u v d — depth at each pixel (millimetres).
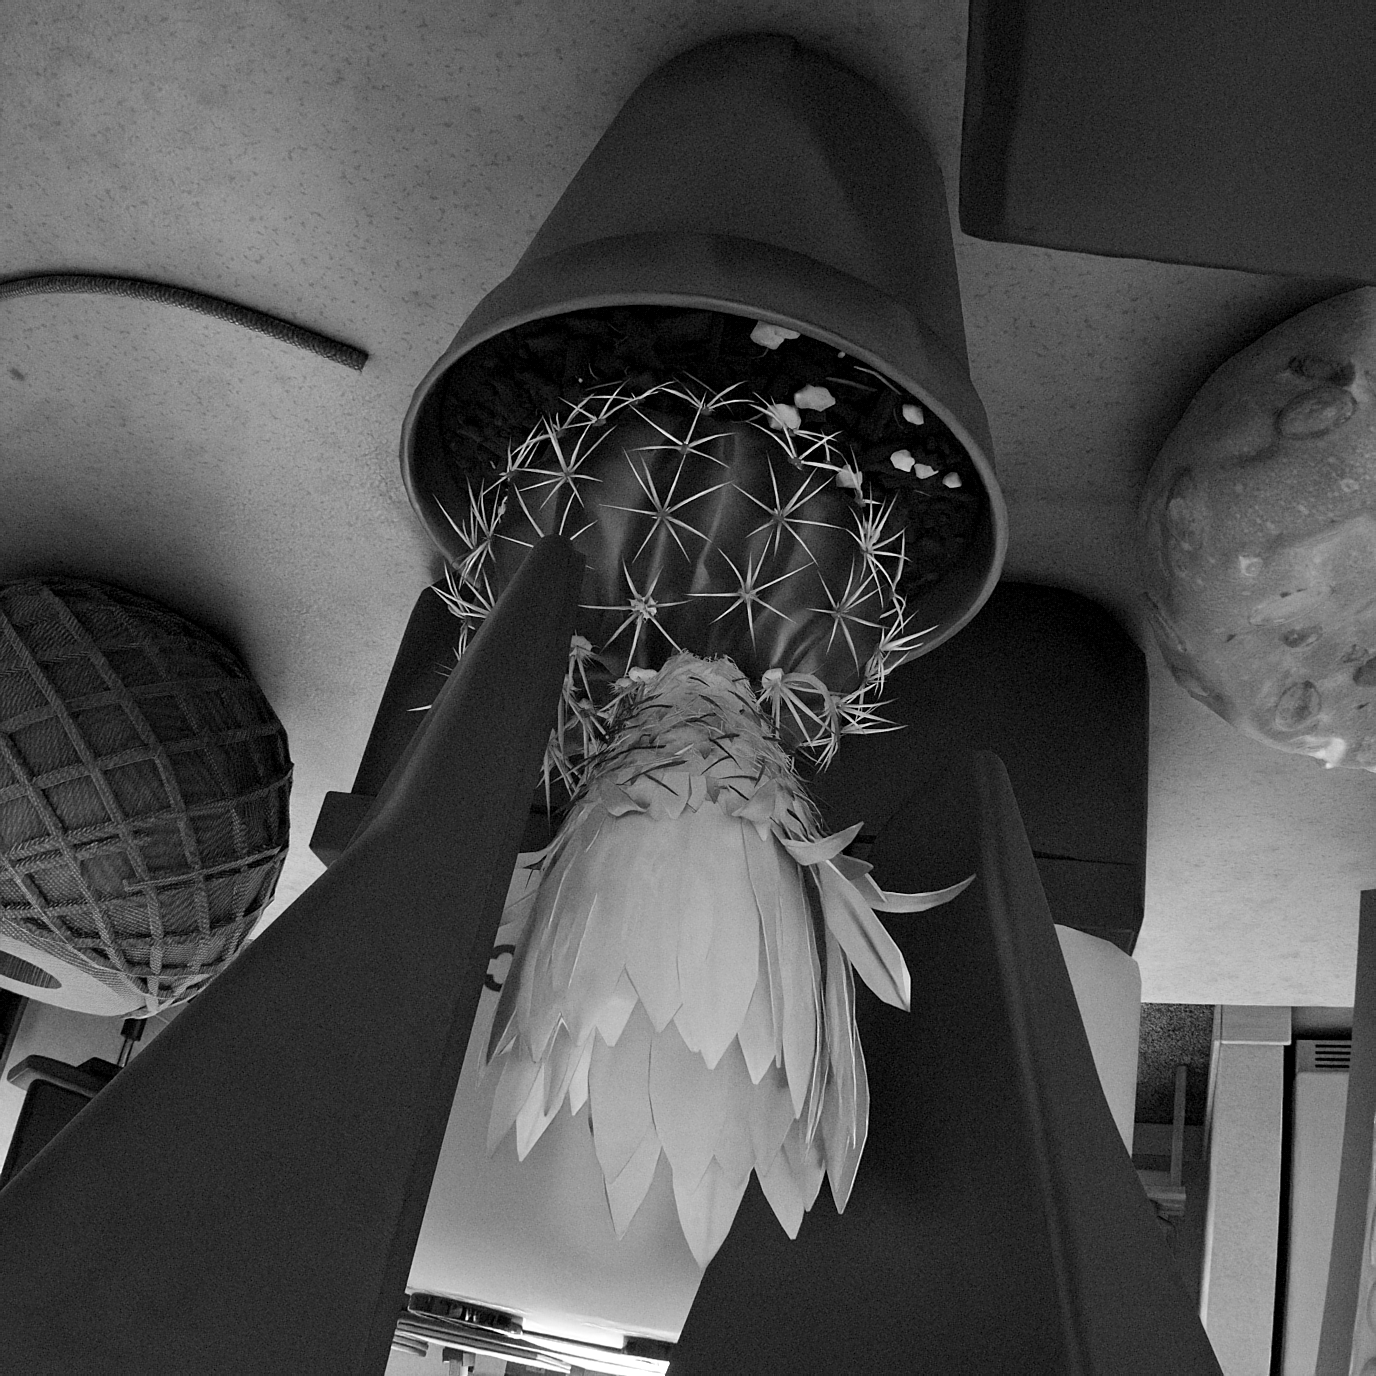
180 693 244
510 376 116
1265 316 153
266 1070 53
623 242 107
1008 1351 68
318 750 306
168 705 243
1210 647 164
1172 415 170
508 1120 90
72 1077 2802
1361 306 136
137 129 159
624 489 106
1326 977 313
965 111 83
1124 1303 68
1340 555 148
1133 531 191
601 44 139
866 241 113
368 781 208
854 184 117
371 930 60
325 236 171
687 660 103
